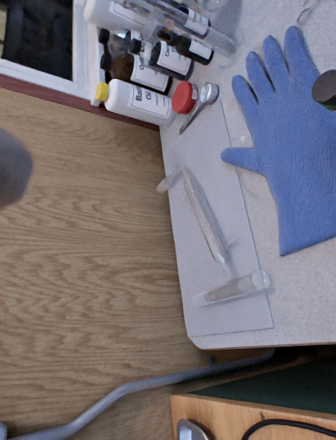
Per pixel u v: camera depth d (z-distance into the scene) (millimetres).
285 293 409
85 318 552
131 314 600
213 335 521
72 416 484
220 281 516
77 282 569
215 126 571
